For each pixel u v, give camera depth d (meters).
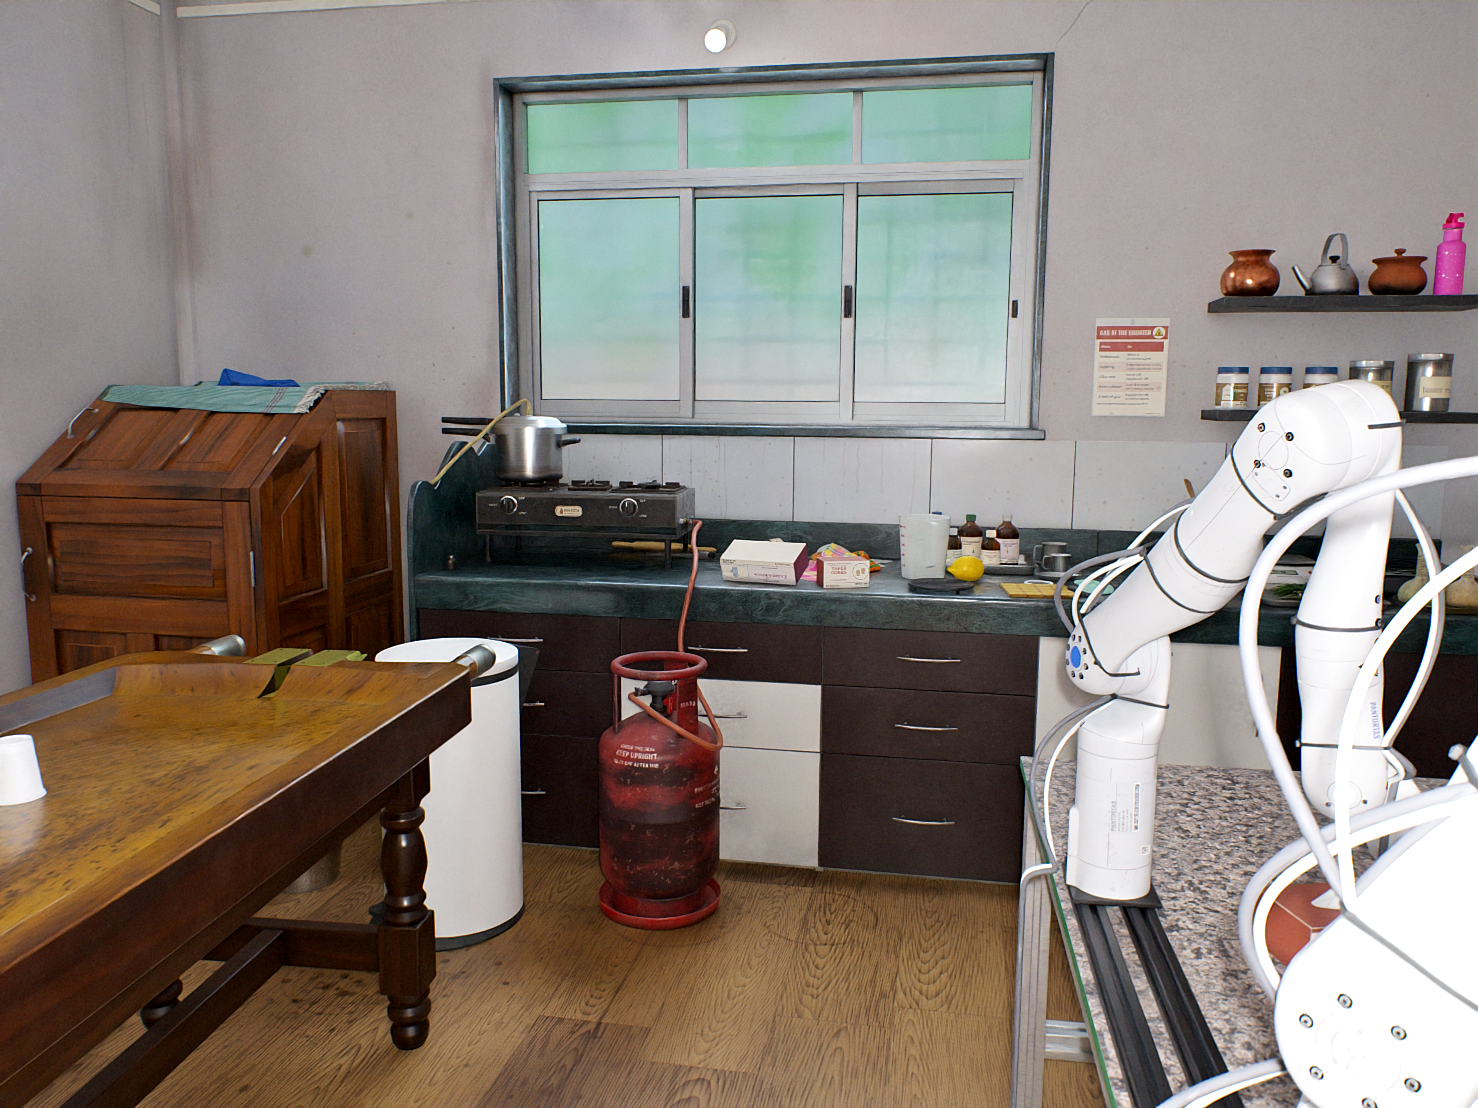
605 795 2.844
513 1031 2.371
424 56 3.735
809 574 3.307
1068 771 1.896
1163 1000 1.134
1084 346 3.478
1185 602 1.141
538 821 3.300
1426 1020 0.502
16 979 1.096
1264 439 0.973
